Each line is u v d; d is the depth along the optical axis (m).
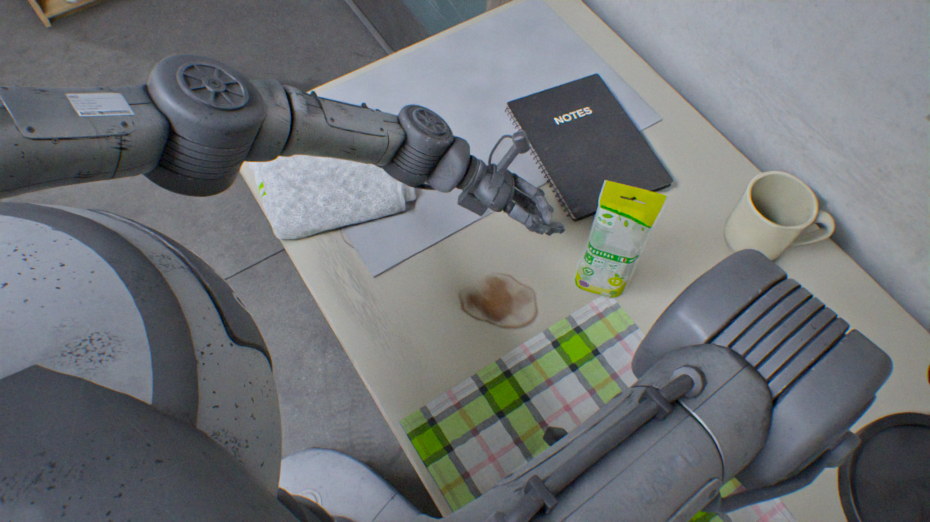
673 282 0.817
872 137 0.743
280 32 2.051
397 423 0.728
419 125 0.636
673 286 0.814
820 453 0.265
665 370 0.269
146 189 1.760
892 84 0.693
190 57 0.498
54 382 0.228
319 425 1.460
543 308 0.797
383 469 1.416
